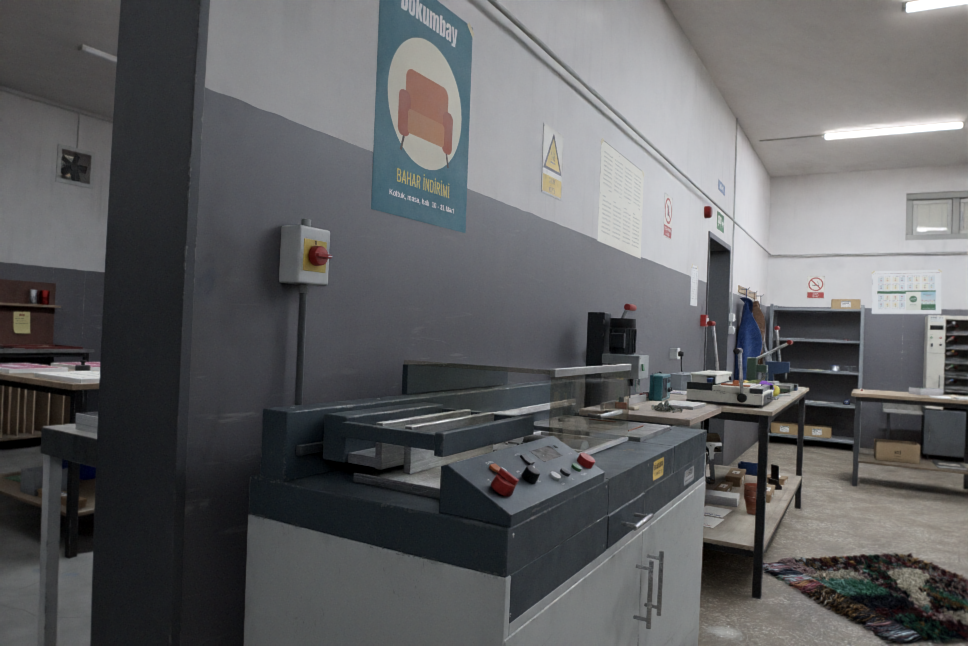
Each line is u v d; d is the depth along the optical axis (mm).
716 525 3470
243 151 1430
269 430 1354
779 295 8414
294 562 1309
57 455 2056
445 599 1132
